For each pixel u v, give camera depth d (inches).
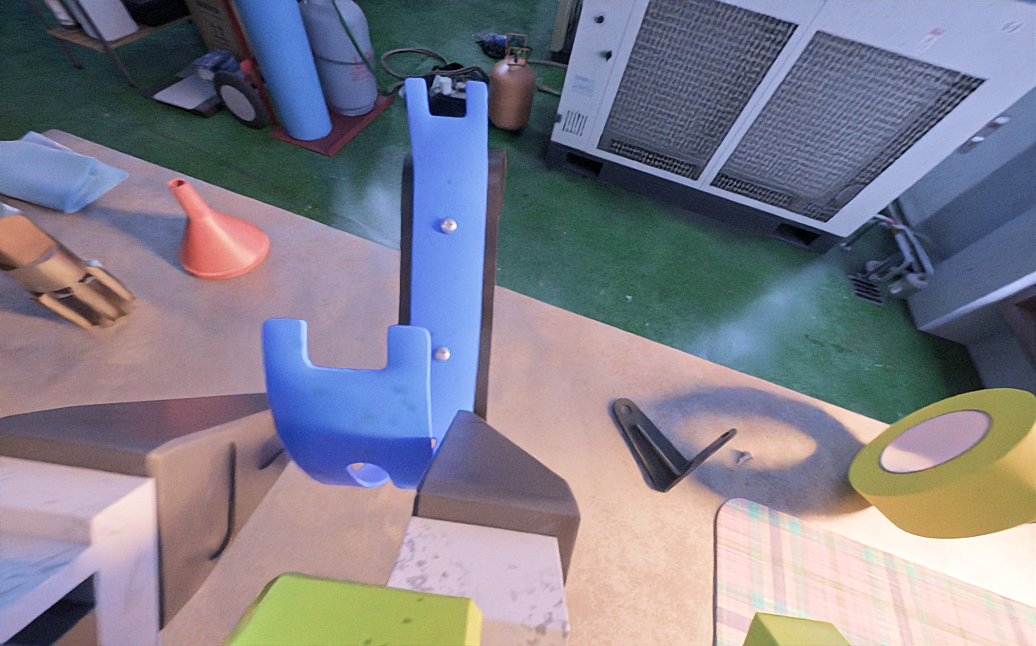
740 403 14.73
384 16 106.51
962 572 12.39
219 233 13.82
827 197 69.06
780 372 57.37
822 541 12.22
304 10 63.21
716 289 65.28
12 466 2.05
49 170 15.17
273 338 3.02
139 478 2.12
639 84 64.39
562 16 96.54
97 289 11.87
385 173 69.49
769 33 54.12
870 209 65.59
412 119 6.47
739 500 12.56
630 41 57.64
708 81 60.94
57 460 2.11
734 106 62.50
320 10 62.88
